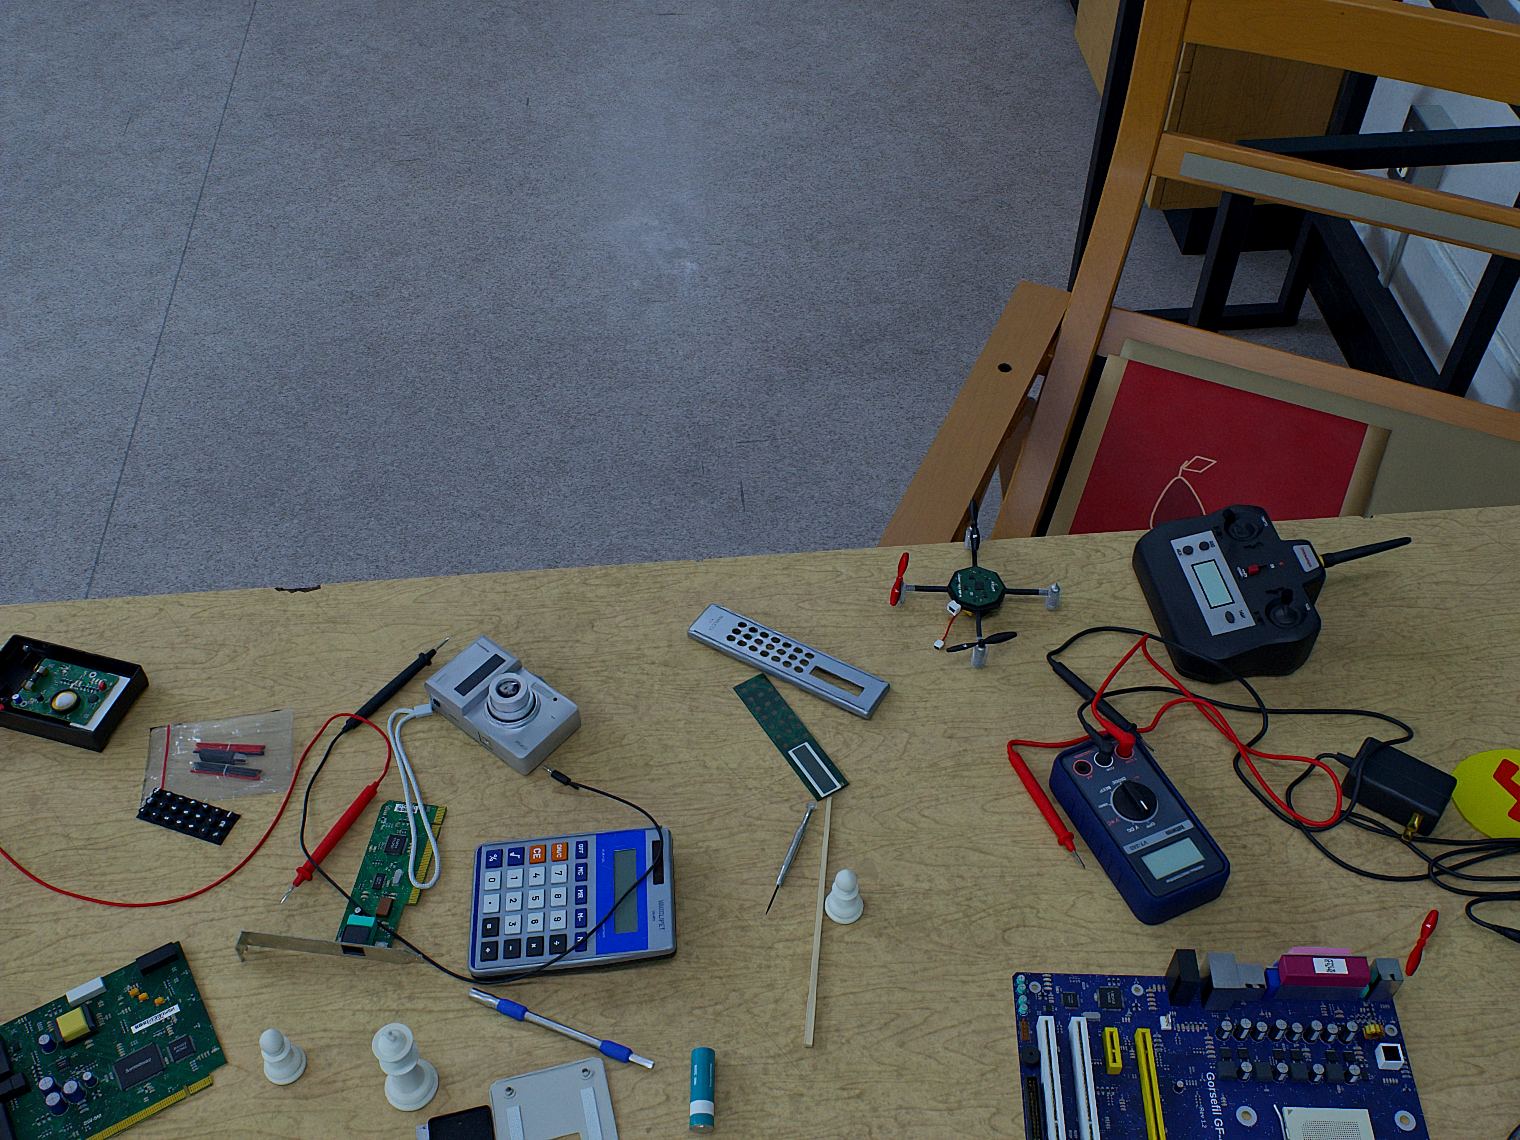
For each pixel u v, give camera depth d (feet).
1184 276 8.670
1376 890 3.344
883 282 8.648
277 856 3.417
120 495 7.538
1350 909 3.313
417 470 7.645
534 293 8.597
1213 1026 3.129
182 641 3.836
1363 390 5.183
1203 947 3.255
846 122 9.761
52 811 3.500
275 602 3.921
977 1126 2.998
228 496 7.529
